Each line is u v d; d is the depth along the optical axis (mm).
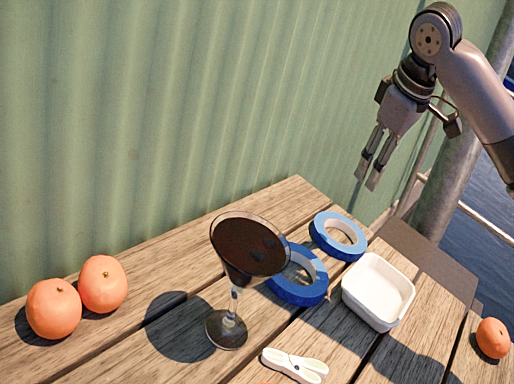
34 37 382
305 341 574
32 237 487
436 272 1165
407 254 1194
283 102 847
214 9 555
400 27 1224
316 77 898
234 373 514
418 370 591
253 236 500
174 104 598
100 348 463
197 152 695
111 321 492
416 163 2203
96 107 482
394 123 574
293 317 627
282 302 624
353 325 631
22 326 438
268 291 634
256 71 708
